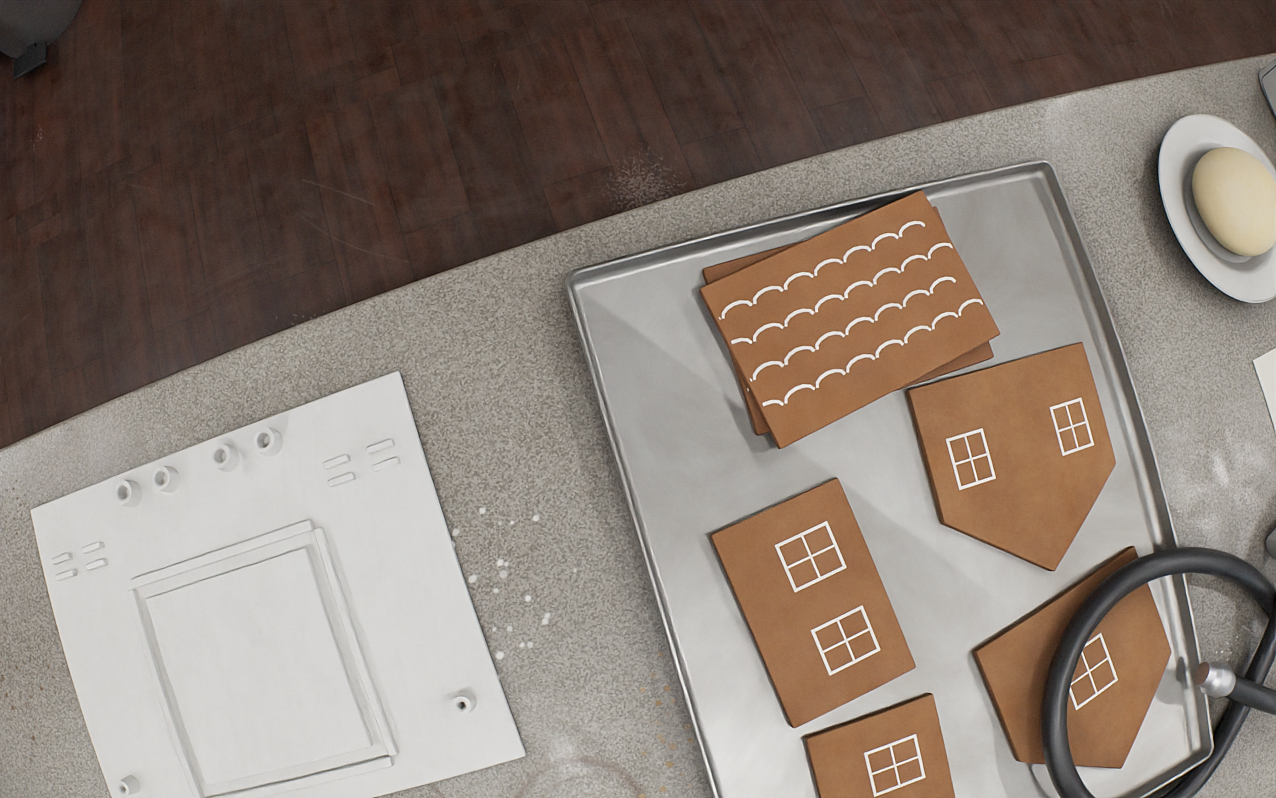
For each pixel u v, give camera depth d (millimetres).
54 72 1547
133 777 448
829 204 525
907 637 475
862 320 493
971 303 497
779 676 464
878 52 1564
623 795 461
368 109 1524
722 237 504
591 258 516
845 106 1540
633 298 508
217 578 469
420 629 473
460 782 461
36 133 1519
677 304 507
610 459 495
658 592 465
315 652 463
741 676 471
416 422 497
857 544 478
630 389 498
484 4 1568
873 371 488
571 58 1547
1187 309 519
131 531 478
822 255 500
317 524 482
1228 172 490
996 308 511
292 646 463
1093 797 429
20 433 1405
